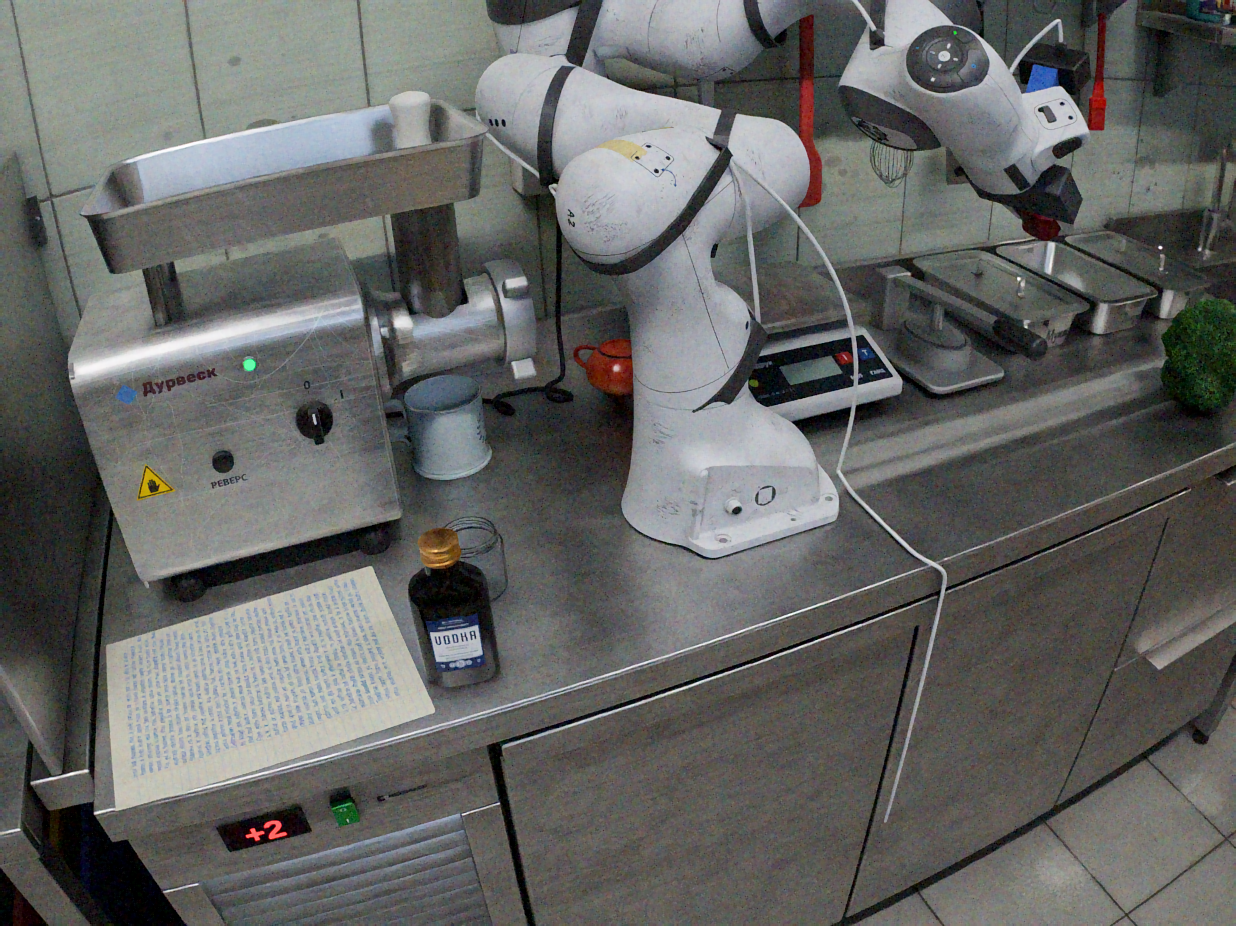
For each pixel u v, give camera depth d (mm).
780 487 907
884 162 1345
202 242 680
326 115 878
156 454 754
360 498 859
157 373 721
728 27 865
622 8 911
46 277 958
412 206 738
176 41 894
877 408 1124
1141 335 1303
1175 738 1654
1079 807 1548
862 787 1075
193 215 662
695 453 862
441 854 852
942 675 1018
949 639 985
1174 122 1549
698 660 796
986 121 709
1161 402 1121
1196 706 1502
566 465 1038
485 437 1040
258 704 735
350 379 797
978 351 1255
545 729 774
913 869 1279
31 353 851
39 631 701
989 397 1141
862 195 1360
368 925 860
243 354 746
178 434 755
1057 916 1357
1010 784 1268
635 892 998
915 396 1147
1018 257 1456
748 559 884
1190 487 1069
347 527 873
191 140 959
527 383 1210
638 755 868
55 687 703
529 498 985
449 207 840
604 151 705
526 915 1032
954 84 684
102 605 859
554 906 952
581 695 761
